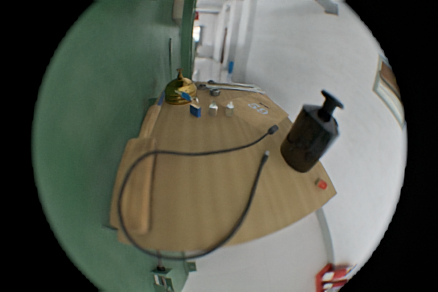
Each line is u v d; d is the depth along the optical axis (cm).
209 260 62.7
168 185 15.1
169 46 53.4
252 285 44.1
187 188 15.2
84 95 8.1
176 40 64.6
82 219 5.3
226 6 312.7
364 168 40.8
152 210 12.2
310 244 65.3
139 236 9.3
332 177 78.2
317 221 83.0
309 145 14.9
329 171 83.0
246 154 20.6
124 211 8.5
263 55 178.4
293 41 98.8
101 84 11.8
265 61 177.4
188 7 22.4
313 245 63.4
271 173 18.3
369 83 24.5
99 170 12.6
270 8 102.4
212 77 353.0
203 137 22.3
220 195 15.1
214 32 614.5
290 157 18.8
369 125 35.4
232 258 65.0
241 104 32.2
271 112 32.5
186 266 53.3
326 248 53.7
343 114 63.9
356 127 50.6
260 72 202.0
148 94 36.2
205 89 37.9
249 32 189.2
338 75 57.7
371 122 32.7
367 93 30.6
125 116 22.4
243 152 20.8
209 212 13.3
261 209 14.0
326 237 62.1
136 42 18.9
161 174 16.1
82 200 6.9
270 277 48.1
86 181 8.9
